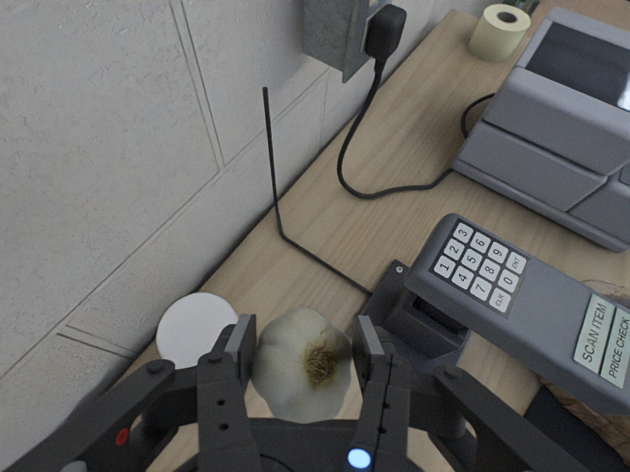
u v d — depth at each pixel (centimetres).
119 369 40.3
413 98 59.3
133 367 37.4
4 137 17.3
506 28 59.8
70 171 21.4
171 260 36.9
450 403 10.4
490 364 38.8
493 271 25.4
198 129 29.3
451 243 26.3
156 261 34.6
